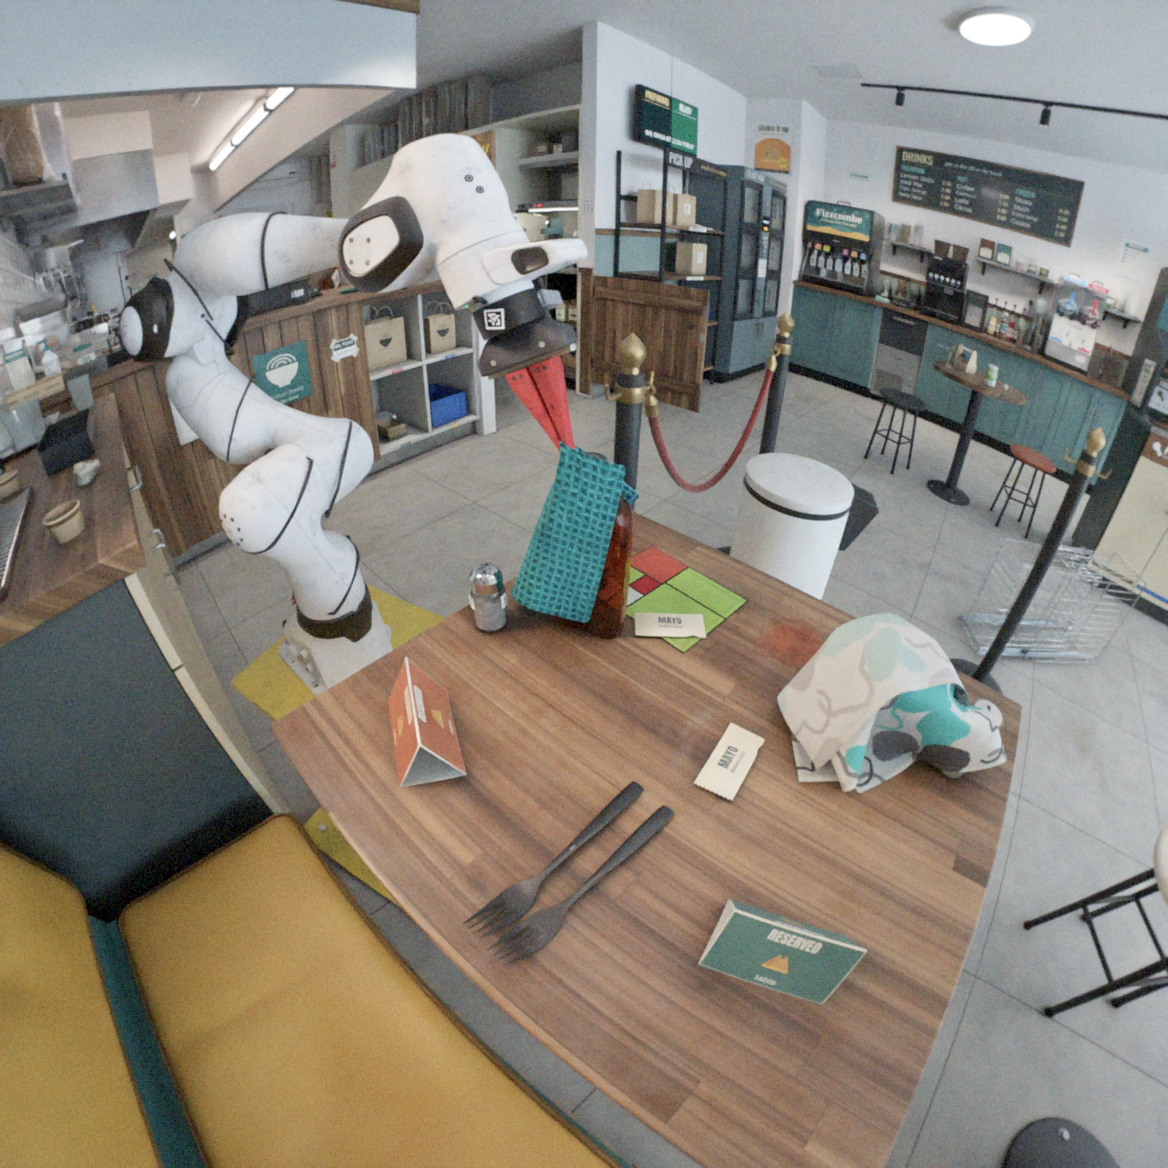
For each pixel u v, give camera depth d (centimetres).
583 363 345.8
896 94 220.1
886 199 347.7
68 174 158.9
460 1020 49.2
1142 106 126.1
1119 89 122.7
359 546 209.3
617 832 42.3
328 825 109.6
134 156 219.4
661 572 72.7
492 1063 42.6
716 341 375.0
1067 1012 57.7
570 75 285.3
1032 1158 39.3
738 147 350.0
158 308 47.5
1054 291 273.6
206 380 57.2
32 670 39.2
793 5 153.5
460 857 39.8
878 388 396.5
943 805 40.7
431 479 256.8
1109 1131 38.7
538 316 44.8
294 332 193.7
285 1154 29.4
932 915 31.7
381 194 38.9
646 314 295.4
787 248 385.6
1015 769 114.5
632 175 286.7
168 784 59.1
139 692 52.4
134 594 48.8
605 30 208.3
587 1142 34.6
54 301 165.7
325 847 104.6
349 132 399.7
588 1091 63.9
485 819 43.1
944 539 220.7
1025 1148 40.9
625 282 293.6
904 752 45.9
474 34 215.6
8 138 113.1
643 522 83.3
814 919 33.8
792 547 127.9
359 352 222.9
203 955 46.4
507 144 309.0
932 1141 46.6
